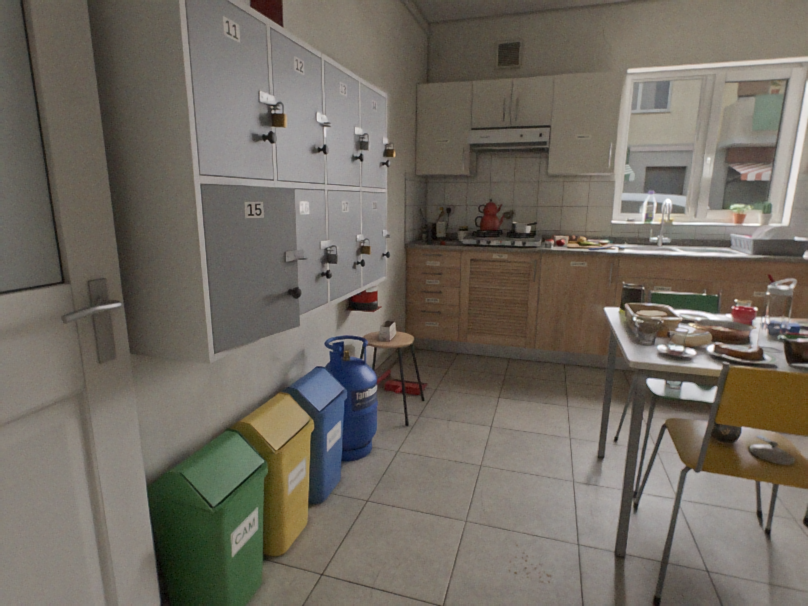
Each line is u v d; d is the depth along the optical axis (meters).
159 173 1.060
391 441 2.481
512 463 2.281
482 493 2.046
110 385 1.038
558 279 3.492
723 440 1.570
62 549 0.961
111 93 1.055
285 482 1.629
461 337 3.809
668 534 1.473
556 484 2.115
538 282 3.540
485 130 3.531
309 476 1.934
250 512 1.435
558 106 3.484
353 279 1.931
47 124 0.872
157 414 1.427
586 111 3.436
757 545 1.748
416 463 2.276
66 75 0.898
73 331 0.948
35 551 0.909
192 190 1.043
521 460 2.308
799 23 3.234
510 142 3.502
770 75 3.417
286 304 1.330
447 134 3.763
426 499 2.003
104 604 1.075
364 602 1.489
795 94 3.396
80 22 0.917
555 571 1.619
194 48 1.010
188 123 1.012
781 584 1.570
